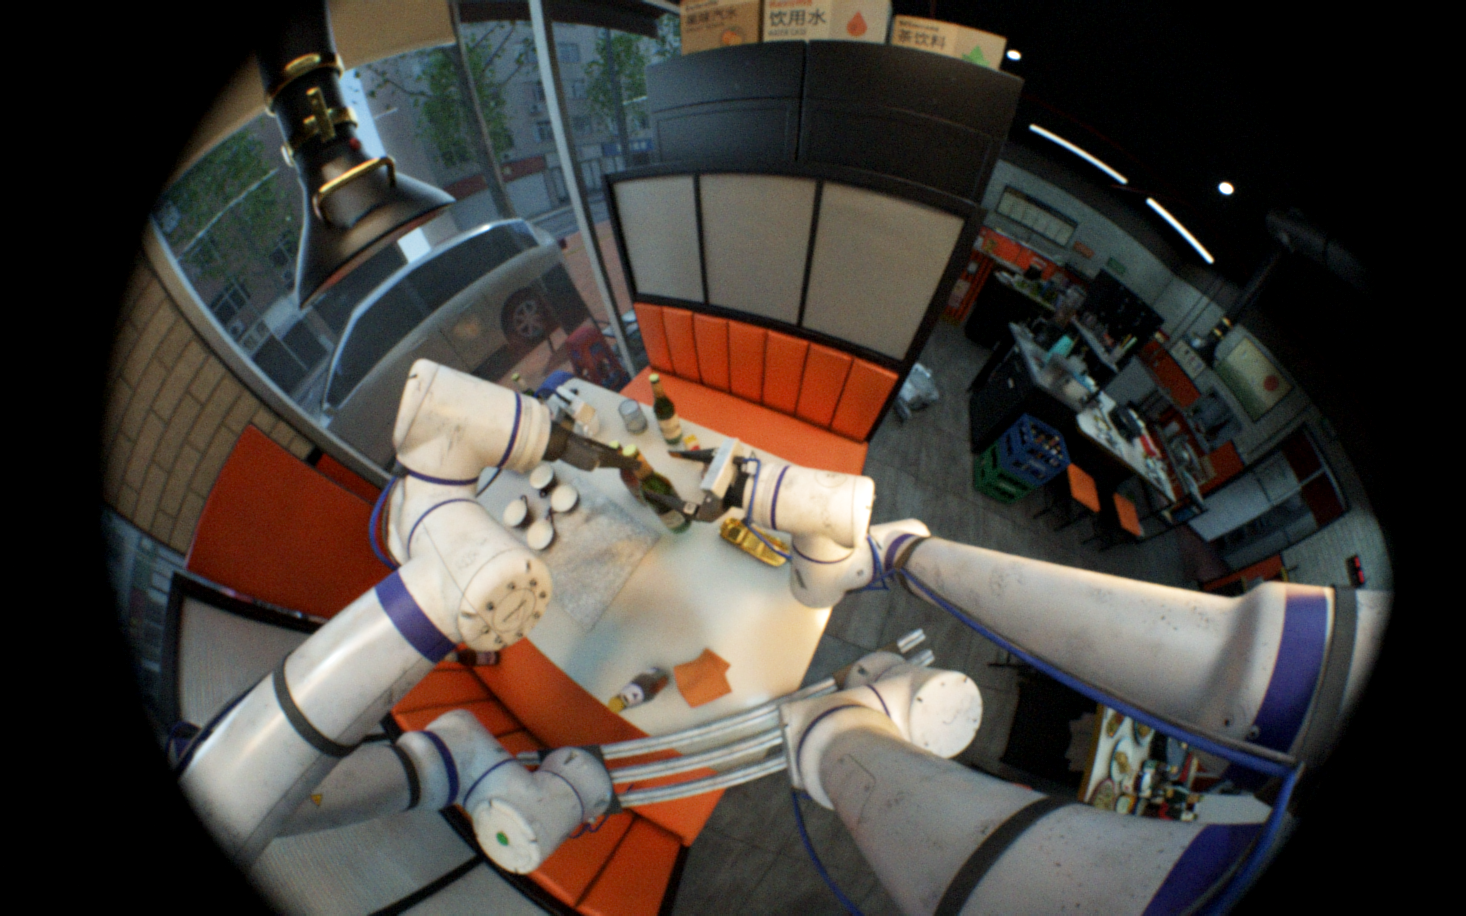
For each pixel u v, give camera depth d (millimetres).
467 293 1661
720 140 619
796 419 1448
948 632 1255
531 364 2446
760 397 1476
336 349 848
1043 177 1848
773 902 480
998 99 228
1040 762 588
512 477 886
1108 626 87
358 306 929
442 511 175
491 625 154
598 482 887
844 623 1316
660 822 525
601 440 981
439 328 1555
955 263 604
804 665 621
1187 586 958
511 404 252
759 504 372
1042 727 712
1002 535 1554
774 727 537
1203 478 1074
